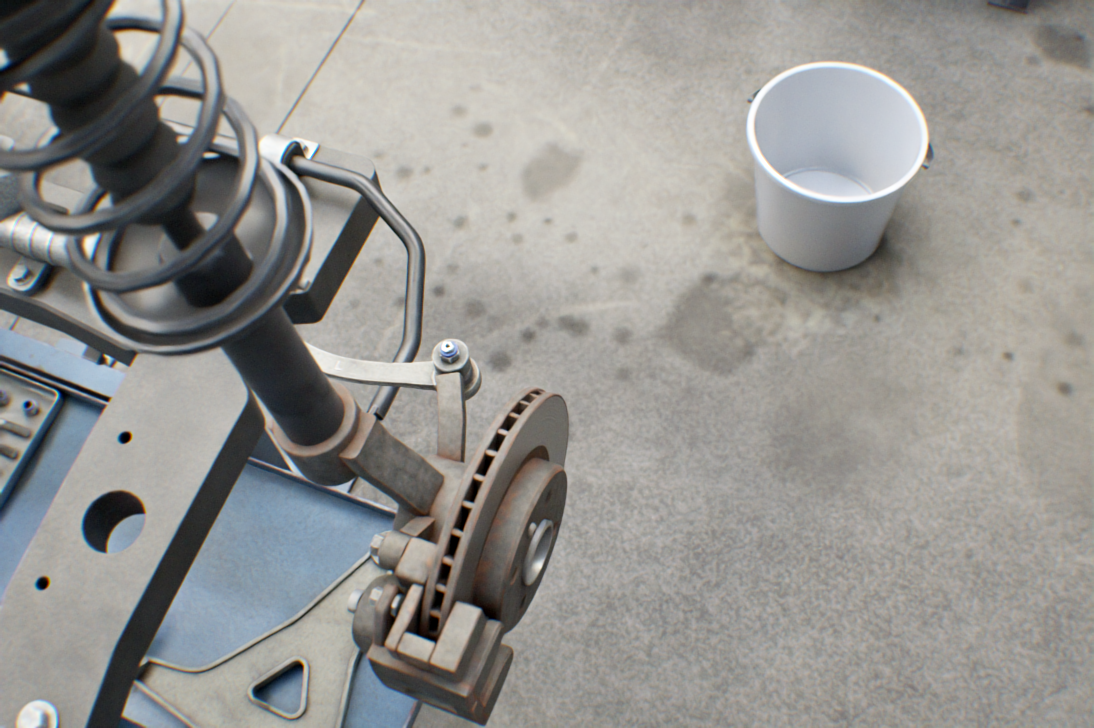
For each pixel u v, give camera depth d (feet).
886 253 6.704
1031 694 5.532
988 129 7.074
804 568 5.894
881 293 6.587
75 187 7.269
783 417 6.277
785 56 7.413
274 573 4.781
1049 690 5.534
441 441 3.379
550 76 7.436
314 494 4.931
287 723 4.440
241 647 4.559
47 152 1.871
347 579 4.694
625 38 7.550
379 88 7.474
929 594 5.793
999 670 5.596
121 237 2.487
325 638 4.588
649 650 5.751
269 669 4.535
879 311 6.536
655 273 6.726
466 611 2.940
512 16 7.694
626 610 5.849
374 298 6.755
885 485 6.069
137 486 3.627
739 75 7.359
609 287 6.701
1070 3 7.526
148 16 2.148
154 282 2.172
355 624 3.175
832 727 5.527
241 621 4.694
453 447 3.377
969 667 5.613
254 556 4.819
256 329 2.598
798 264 6.642
